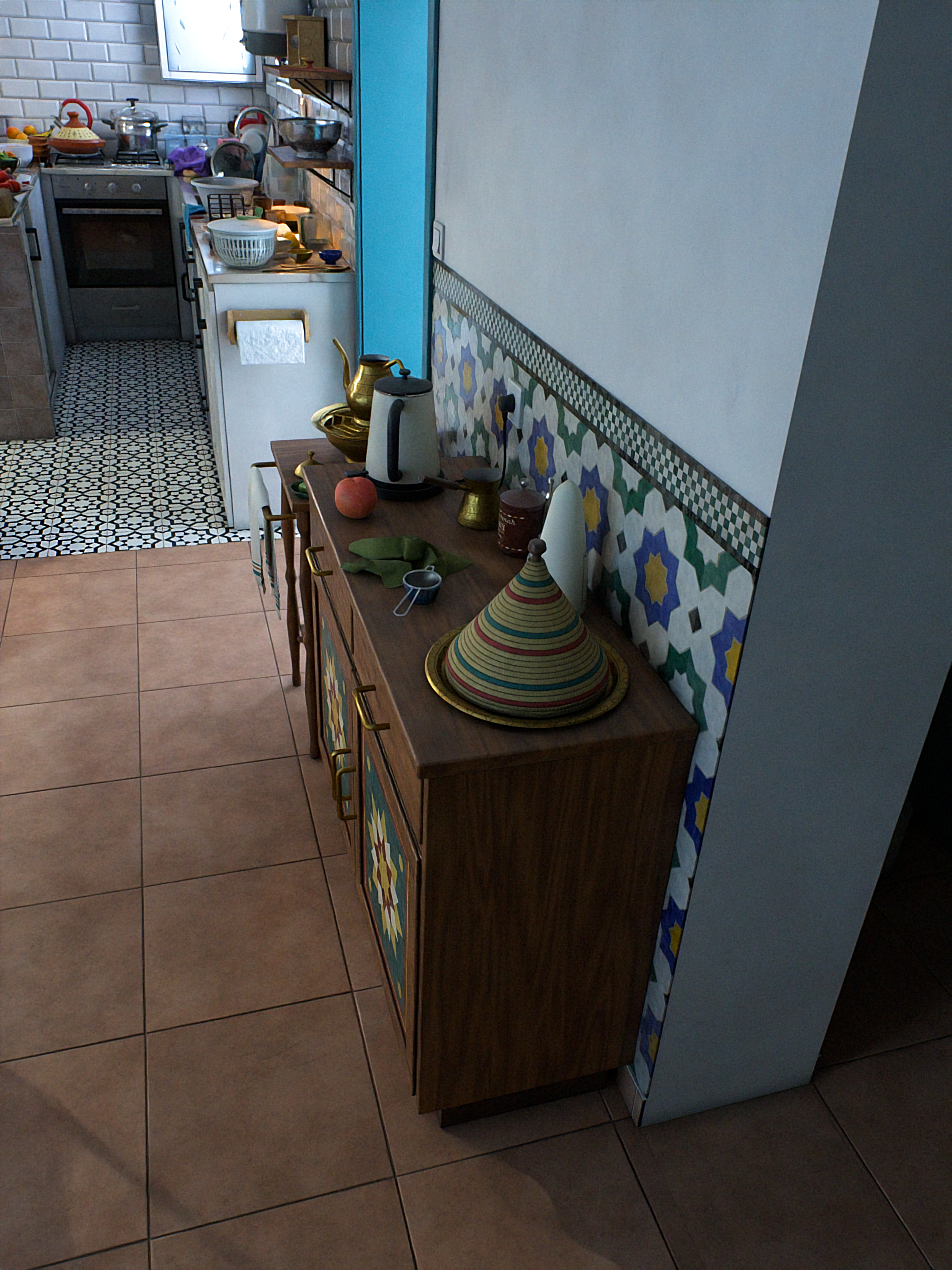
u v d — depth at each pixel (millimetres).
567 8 1626
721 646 1365
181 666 3080
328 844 2442
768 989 1737
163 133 6110
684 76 1304
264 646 3201
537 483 1995
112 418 4932
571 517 1605
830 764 1486
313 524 2210
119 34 5801
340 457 2577
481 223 2165
